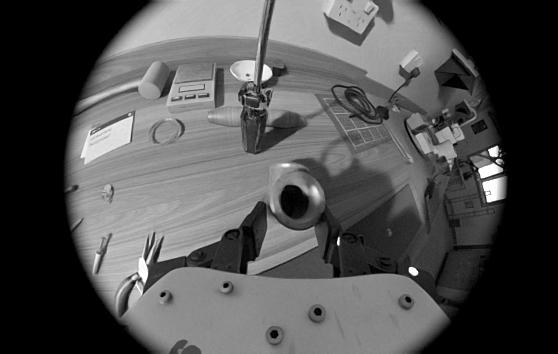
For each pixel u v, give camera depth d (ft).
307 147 0.654
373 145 0.855
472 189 5.873
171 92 0.458
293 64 0.852
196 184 0.436
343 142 0.762
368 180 0.726
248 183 0.501
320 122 0.756
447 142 1.748
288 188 0.464
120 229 0.281
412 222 0.749
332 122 0.789
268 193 0.372
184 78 0.492
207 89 0.523
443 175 1.733
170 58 0.491
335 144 0.731
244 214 0.458
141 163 0.380
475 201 5.601
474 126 4.926
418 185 1.100
